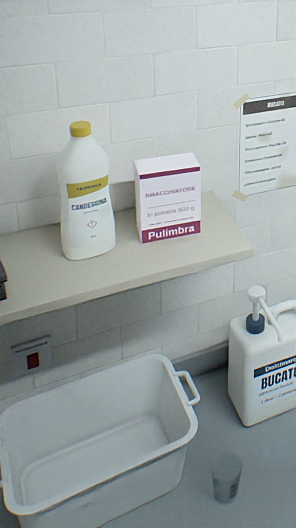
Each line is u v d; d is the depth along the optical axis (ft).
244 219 5.764
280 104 5.486
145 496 4.976
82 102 4.723
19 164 4.691
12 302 4.174
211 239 4.843
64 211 4.452
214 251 4.710
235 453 5.407
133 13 4.651
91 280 4.378
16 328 5.158
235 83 5.224
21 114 4.569
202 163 5.358
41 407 5.205
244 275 5.997
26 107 4.565
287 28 5.253
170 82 4.968
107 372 5.416
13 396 5.372
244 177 5.594
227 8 4.956
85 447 5.413
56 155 4.784
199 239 4.838
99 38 4.611
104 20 4.580
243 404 5.529
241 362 5.428
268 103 5.428
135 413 5.622
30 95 4.548
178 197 4.729
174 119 5.097
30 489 5.108
